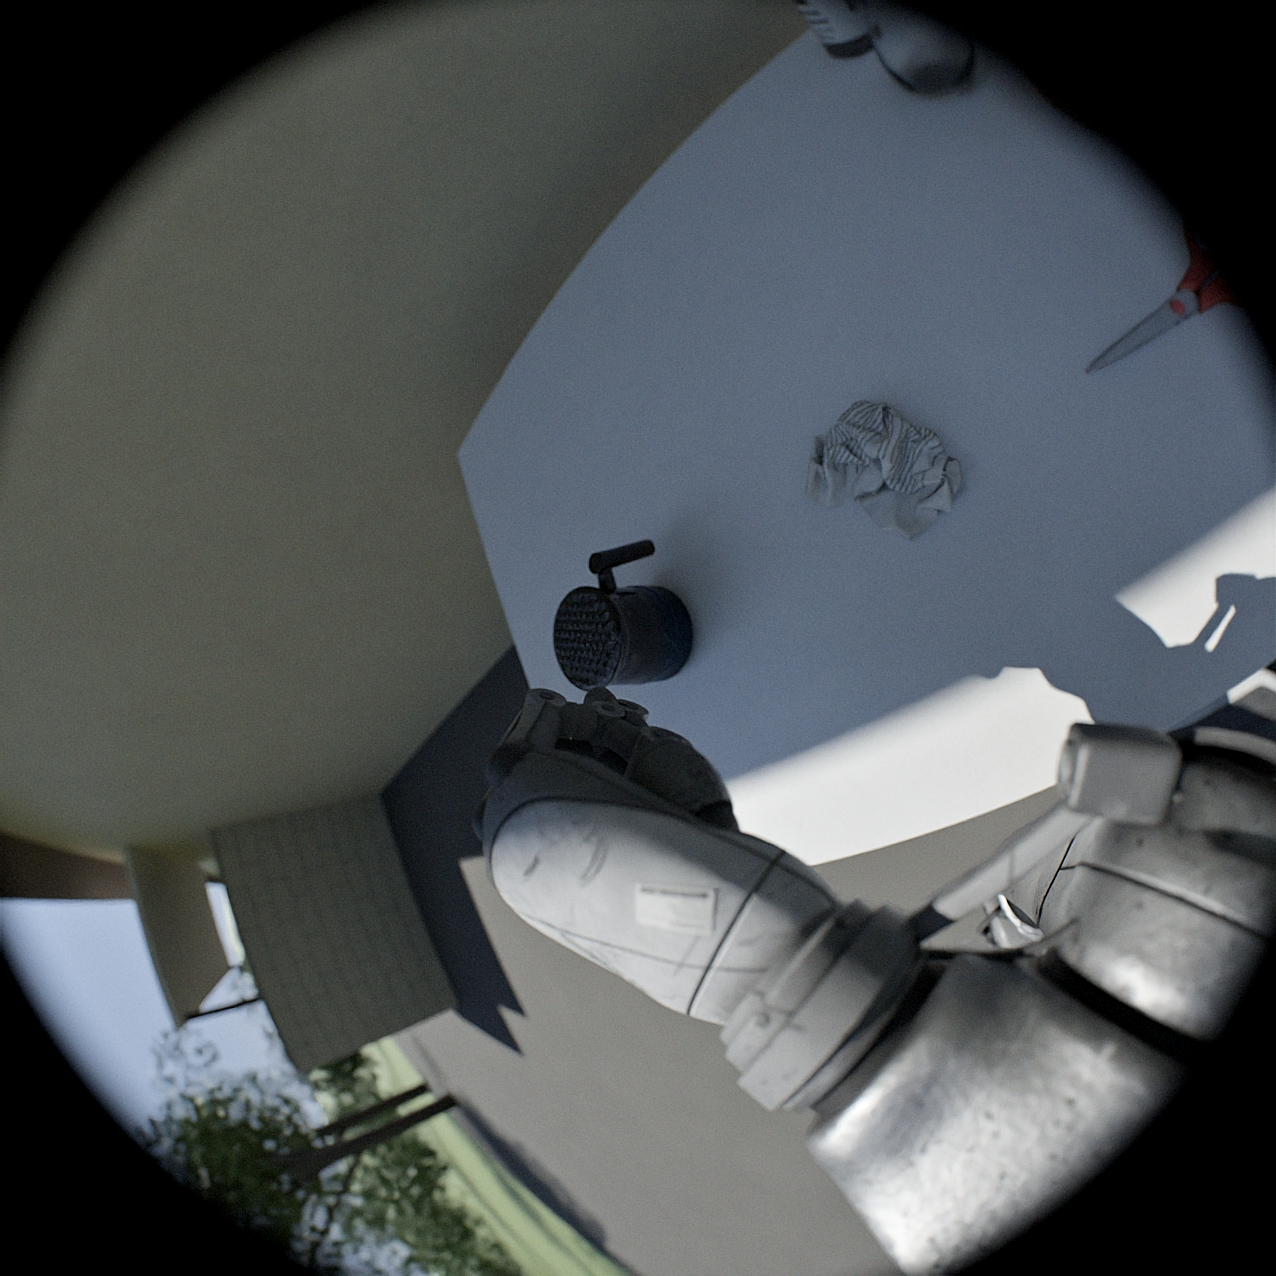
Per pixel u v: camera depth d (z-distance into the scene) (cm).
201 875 449.1
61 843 148.7
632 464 44.3
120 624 68.0
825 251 27.2
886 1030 6.6
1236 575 11.5
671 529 41.6
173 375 37.7
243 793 230.4
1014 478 21.7
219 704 124.9
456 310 55.7
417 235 41.4
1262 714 24.7
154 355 33.0
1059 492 19.7
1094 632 19.0
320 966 290.9
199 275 28.7
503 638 186.3
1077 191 11.9
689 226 35.6
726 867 10.2
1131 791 5.3
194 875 411.2
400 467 81.3
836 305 27.8
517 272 53.6
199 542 67.0
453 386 69.5
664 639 36.9
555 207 45.2
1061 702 20.8
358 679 161.6
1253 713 26.0
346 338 50.8
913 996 7.0
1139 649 16.9
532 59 23.3
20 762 71.2
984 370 21.5
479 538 116.6
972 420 22.9
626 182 44.2
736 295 33.6
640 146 38.9
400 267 44.8
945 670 26.3
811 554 32.6
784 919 9.4
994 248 18.2
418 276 47.4
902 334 24.9
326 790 313.5
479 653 190.4
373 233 38.1
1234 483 10.7
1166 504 14.6
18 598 40.0
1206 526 12.7
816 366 30.0
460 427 79.3
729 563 37.7
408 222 39.0
